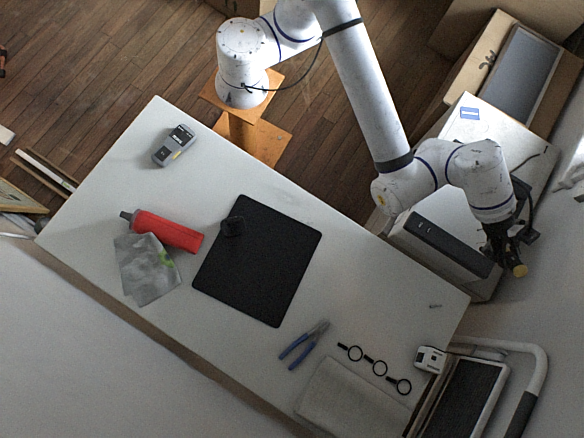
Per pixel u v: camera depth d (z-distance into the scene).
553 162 1.654
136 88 2.234
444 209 1.385
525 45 1.950
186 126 1.387
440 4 2.552
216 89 1.594
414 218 1.346
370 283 1.349
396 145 0.966
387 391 1.274
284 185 1.401
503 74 1.900
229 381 1.451
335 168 2.230
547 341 1.120
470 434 1.106
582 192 1.337
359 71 0.910
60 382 0.529
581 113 1.769
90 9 2.323
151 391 0.748
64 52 2.246
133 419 0.569
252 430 0.961
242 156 1.412
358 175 2.232
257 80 1.502
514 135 1.667
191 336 1.260
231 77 1.451
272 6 2.298
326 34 0.900
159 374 0.906
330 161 2.236
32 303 0.791
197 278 1.298
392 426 1.238
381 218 1.726
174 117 1.423
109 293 1.268
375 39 2.447
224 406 1.016
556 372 1.021
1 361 0.477
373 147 0.984
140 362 0.899
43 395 0.465
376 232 1.621
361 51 0.898
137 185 1.355
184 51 2.313
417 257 1.539
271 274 1.322
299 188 1.403
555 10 1.873
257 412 1.223
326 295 1.327
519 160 1.642
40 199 2.048
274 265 1.330
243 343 1.269
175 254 1.314
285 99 2.299
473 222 1.383
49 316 0.783
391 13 2.502
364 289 1.342
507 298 1.443
